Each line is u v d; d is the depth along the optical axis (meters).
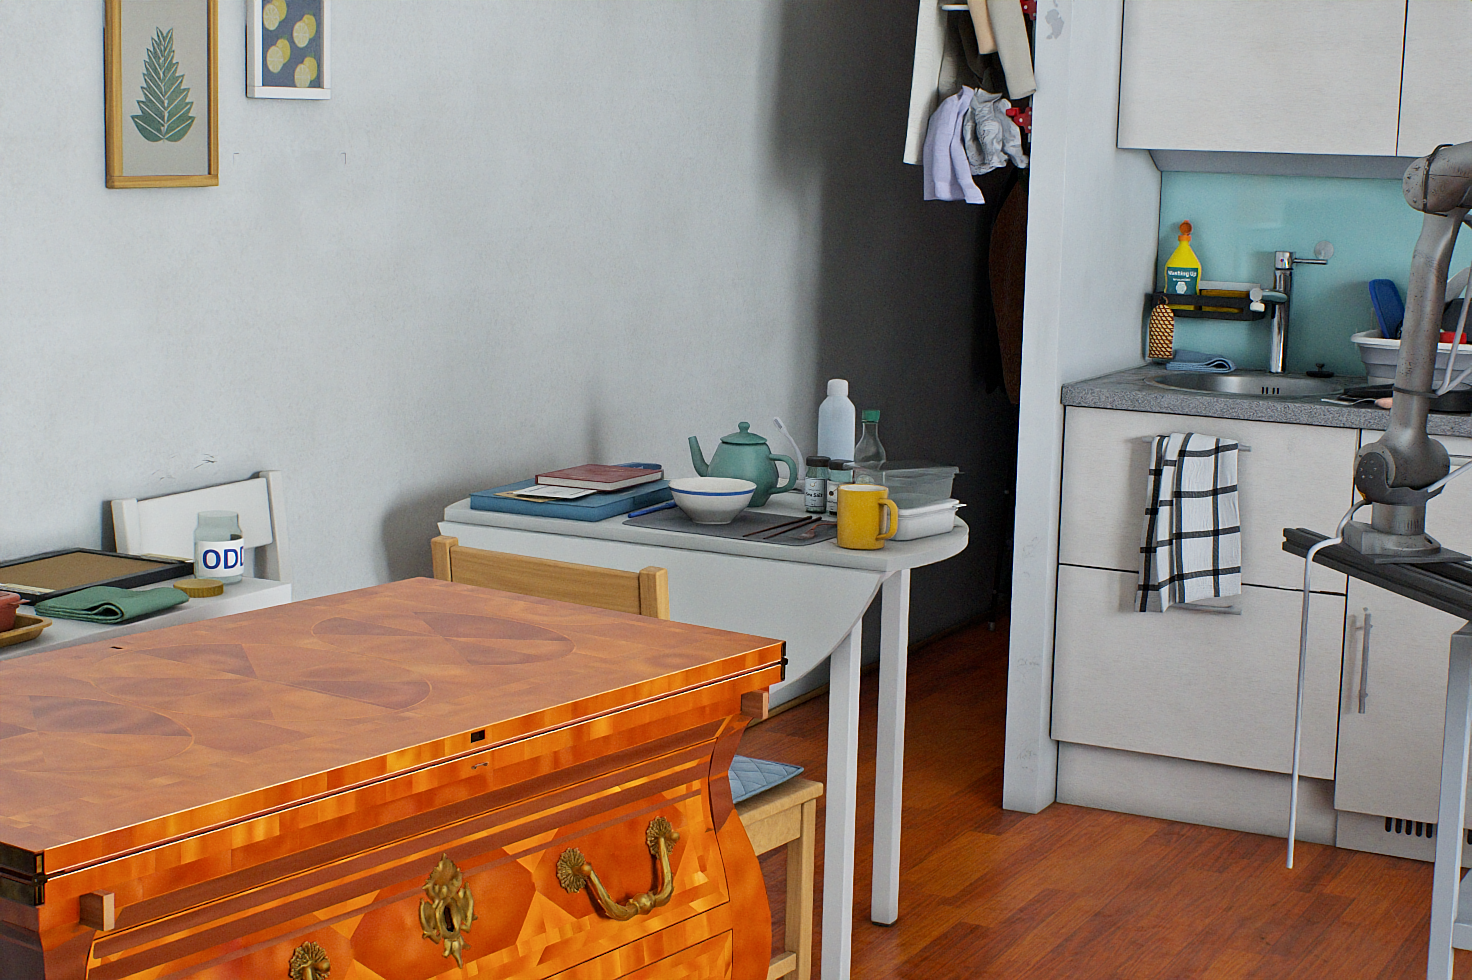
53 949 1.972
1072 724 5.063
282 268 4.023
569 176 4.803
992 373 6.770
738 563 3.893
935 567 6.712
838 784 3.915
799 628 3.857
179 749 2.218
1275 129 4.969
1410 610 4.710
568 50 4.756
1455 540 4.653
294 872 2.188
